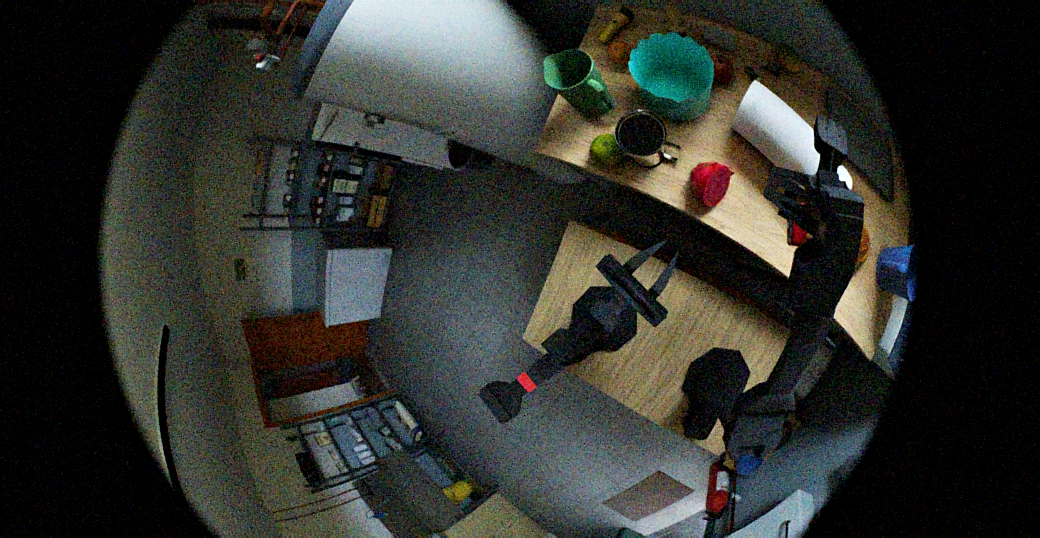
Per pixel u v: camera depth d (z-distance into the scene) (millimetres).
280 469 1266
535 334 873
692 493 886
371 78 421
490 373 1996
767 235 331
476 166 1838
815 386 495
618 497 1236
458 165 1865
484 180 1964
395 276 2894
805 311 114
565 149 614
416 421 2678
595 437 1421
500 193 1869
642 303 397
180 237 845
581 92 440
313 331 2831
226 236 1589
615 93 515
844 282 68
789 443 434
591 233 742
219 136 1096
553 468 1619
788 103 235
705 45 337
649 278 638
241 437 1211
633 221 1303
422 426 2622
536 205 1685
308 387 5228
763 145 269
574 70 483
